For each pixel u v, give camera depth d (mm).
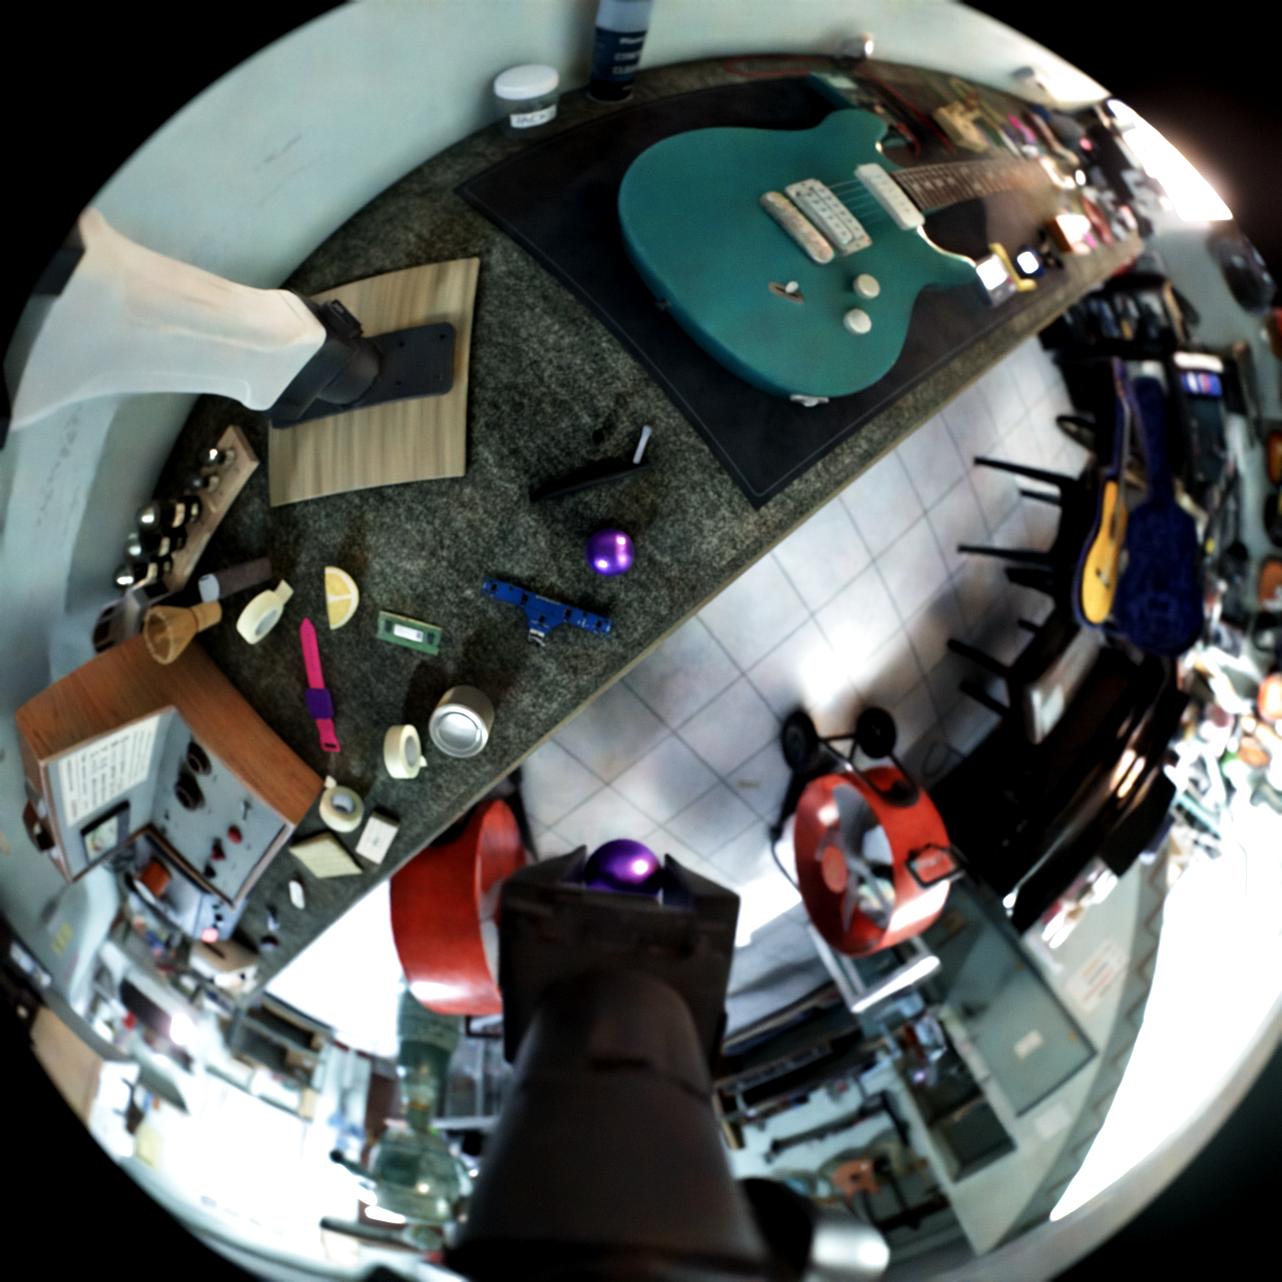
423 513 336
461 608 376
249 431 254
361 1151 1334
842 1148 1586
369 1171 507
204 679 299
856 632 1395
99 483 131
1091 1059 660
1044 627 1146
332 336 150
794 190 201
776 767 1558
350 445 287
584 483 344
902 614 1404
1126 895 1182
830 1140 1706
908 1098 1313
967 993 1623
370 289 227
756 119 186
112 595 233
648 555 390
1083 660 1067
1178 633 643
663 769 1466
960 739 1751
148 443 178
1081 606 853
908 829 1007
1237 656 723
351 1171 453
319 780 399
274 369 128
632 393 329
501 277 260
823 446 370
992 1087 1013
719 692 1386
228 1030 1337
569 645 410
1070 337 828
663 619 416
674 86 153
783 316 271
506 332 286
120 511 186
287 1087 1283
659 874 203
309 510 307
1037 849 1044
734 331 276
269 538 304
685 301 262
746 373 308
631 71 114
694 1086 67
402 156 144
